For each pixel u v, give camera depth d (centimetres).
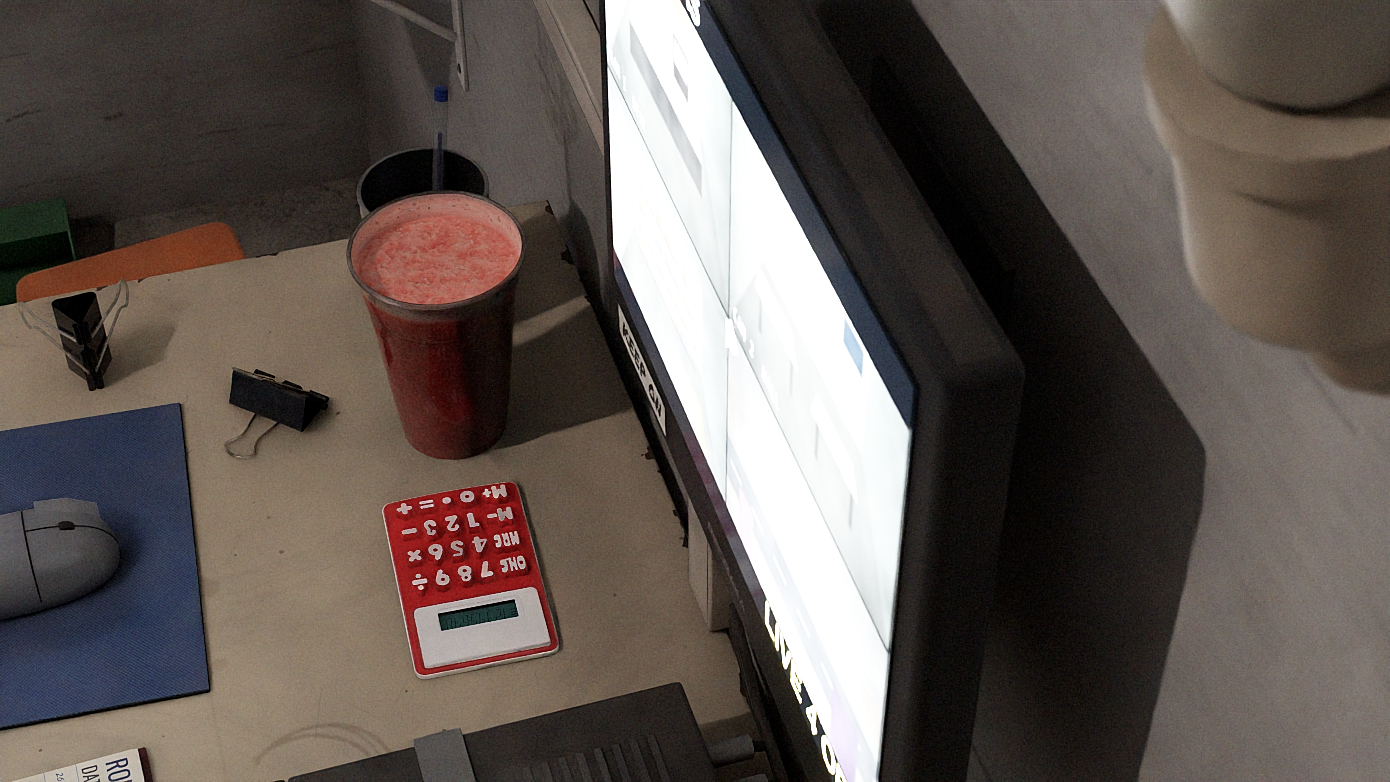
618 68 86.1
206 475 129.3
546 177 151.5
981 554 61.8
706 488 86.7
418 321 120.5
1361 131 30.0
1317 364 35.8
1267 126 30.5
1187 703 65.4
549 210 146.3
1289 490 56.4
